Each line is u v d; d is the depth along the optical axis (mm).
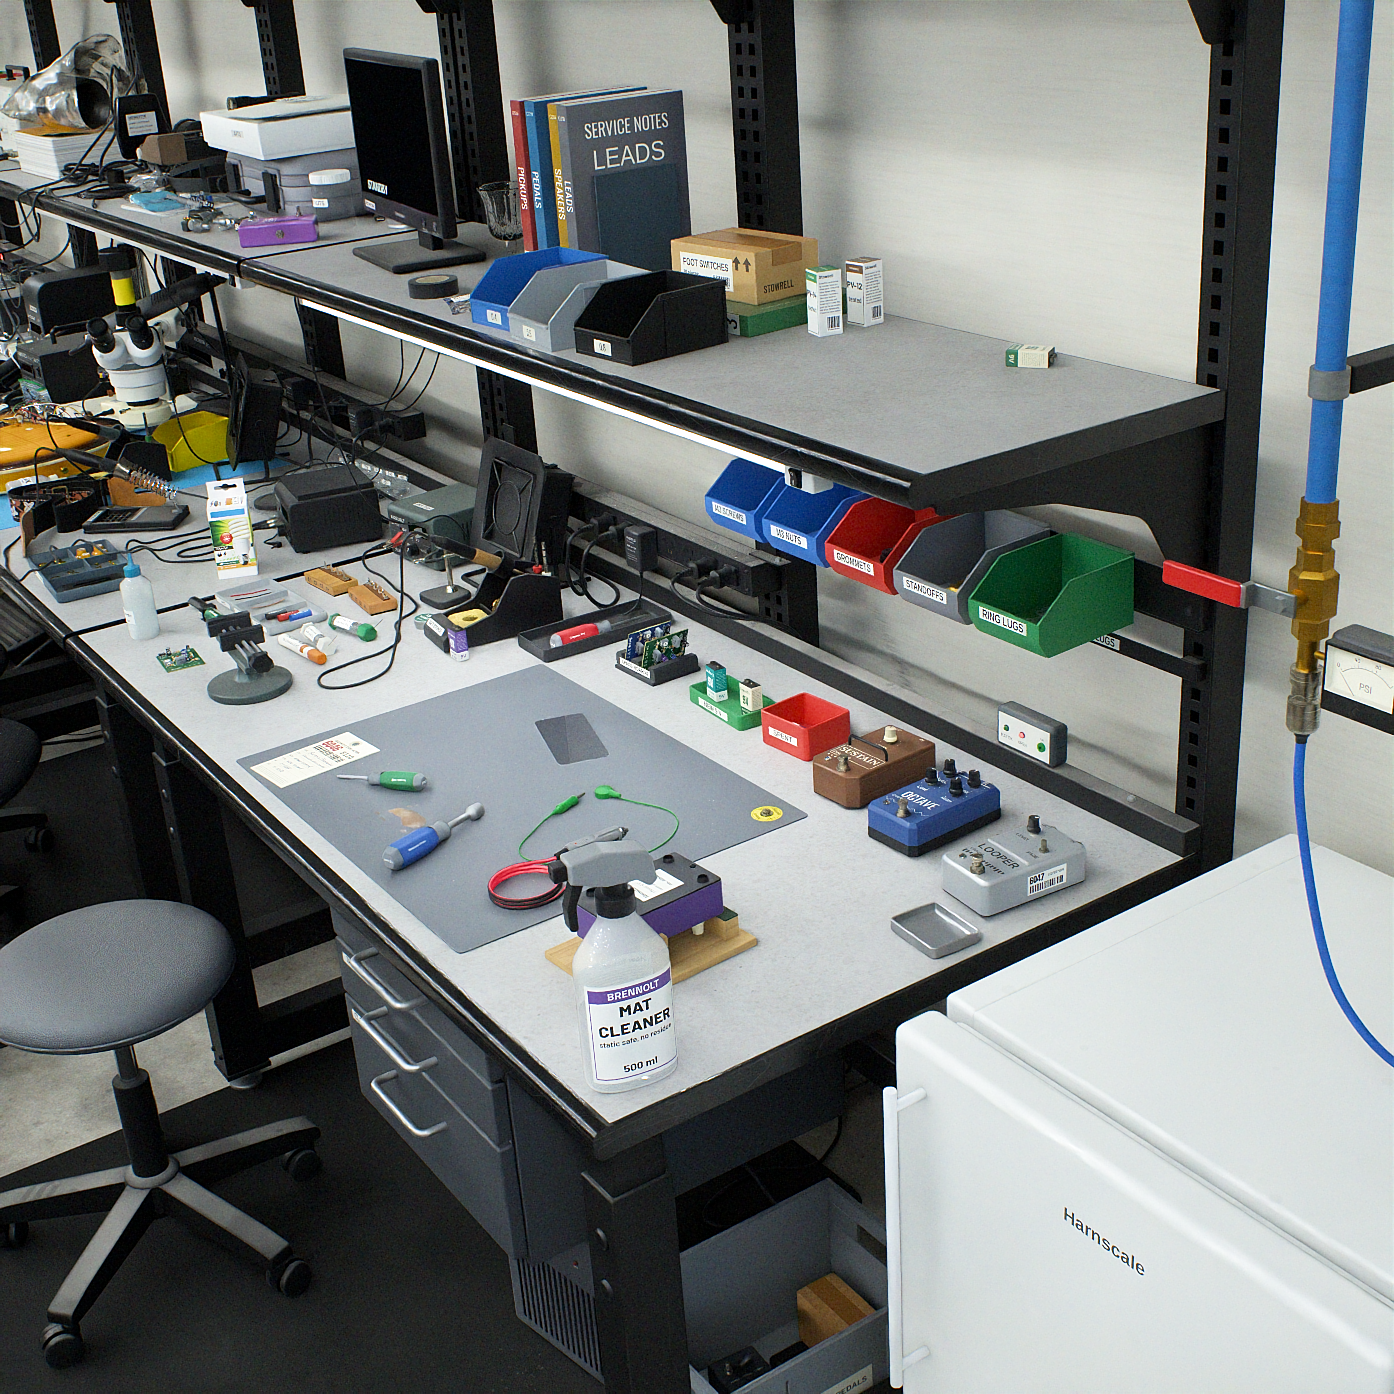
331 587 2836
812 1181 2703
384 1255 2613
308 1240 2653
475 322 2225
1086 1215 1478
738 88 2255
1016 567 1947
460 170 2939
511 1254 2009
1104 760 2253
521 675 2508
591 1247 1842
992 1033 1628
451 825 2090
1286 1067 1539
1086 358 2086
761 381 1885
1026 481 1661
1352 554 1854
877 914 1884
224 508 2908
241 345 3891
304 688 2520
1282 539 1924
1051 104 2020
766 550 2486
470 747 2308
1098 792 2029
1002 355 1921
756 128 2246
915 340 2005
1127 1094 1520
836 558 2102
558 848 2052
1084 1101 1544
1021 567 1952
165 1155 2609
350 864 2052
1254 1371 1358
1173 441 1757
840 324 2050
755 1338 2406
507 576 2633
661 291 2099
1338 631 1323
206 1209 2559
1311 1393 1312
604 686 2461
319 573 2894
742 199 2312
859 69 2267
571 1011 1757
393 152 2566
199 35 4052
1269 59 1644
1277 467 1902
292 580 2926
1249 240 1702
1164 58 1873
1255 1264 1335
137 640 2728
